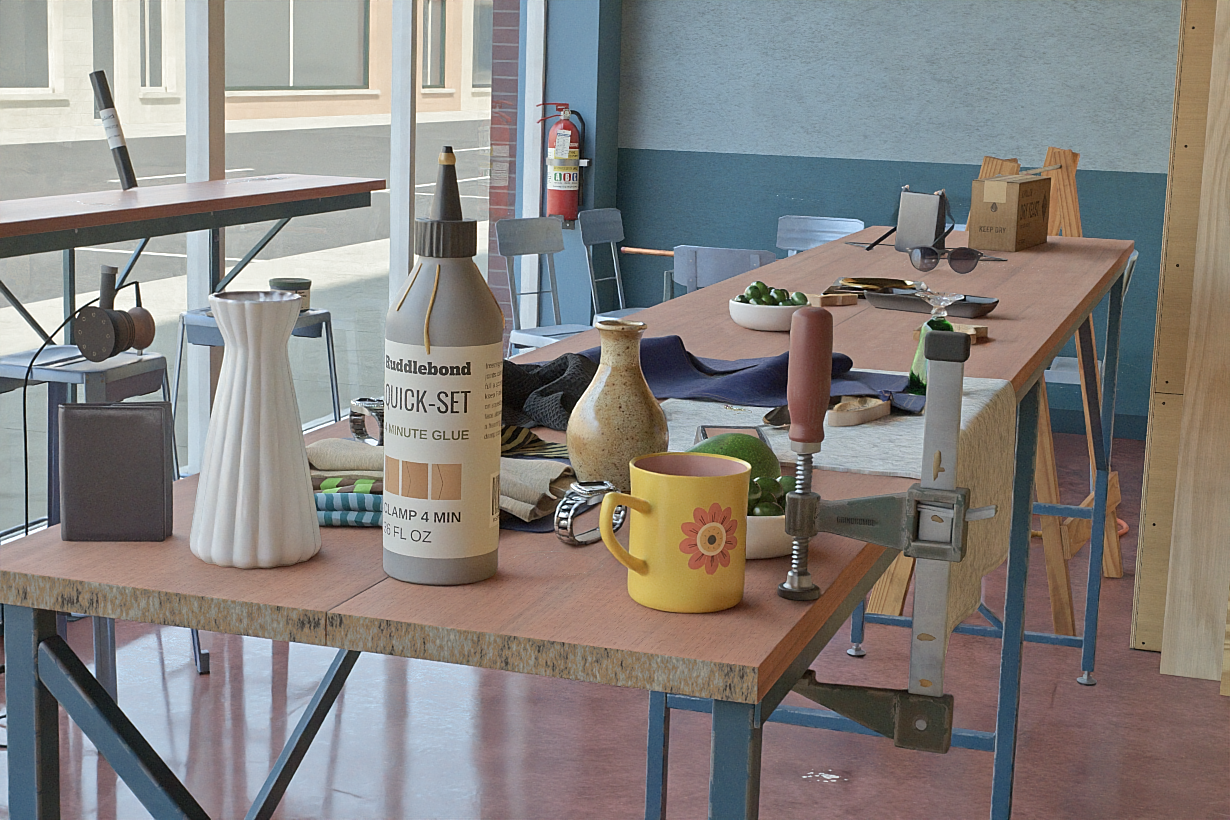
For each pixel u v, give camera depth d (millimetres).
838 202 8198
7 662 1519
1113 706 4604
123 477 1537
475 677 4666
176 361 5178
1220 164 4710
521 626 1352
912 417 2181
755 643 1330
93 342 4309
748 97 8247
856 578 1583
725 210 8354
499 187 8340
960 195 8036
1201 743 4369
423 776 4019
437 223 1417
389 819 3789
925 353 1386
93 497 1537
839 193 8190
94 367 4269
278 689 4533
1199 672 4834
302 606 1383
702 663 1291
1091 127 7832
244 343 1470
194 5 5595
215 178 5702
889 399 2188
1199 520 4801
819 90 8149
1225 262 4727
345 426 2046
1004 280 3665
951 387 1389
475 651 1342
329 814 3804
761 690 1291
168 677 4594
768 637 1345
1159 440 4951
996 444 2335
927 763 4188
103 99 5094
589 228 7836
